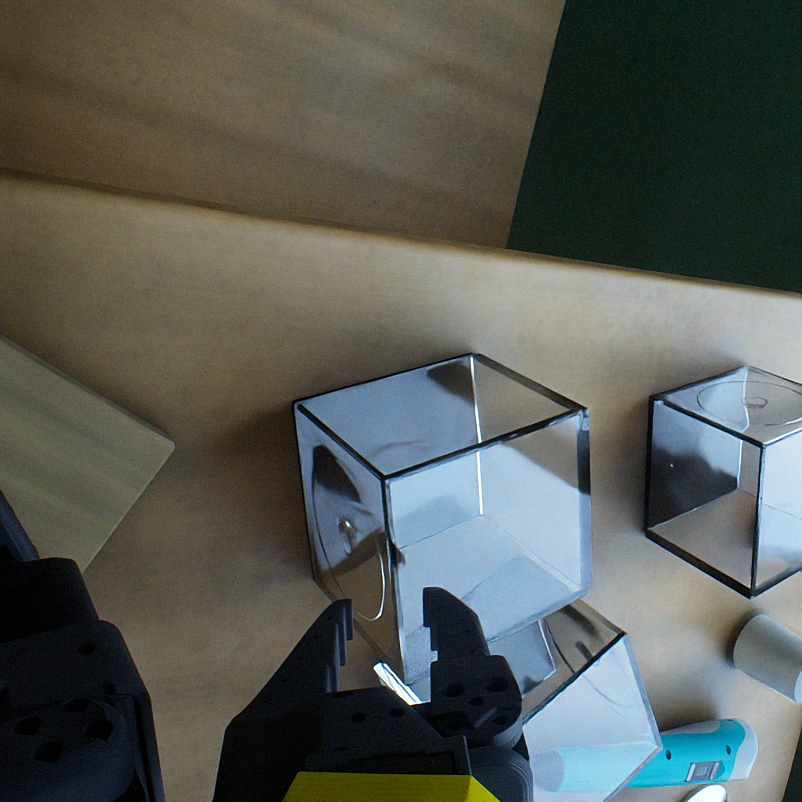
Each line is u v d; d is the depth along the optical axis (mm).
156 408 273
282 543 310
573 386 402
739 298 479
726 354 478
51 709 151
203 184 533
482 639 227
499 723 180
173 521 281
